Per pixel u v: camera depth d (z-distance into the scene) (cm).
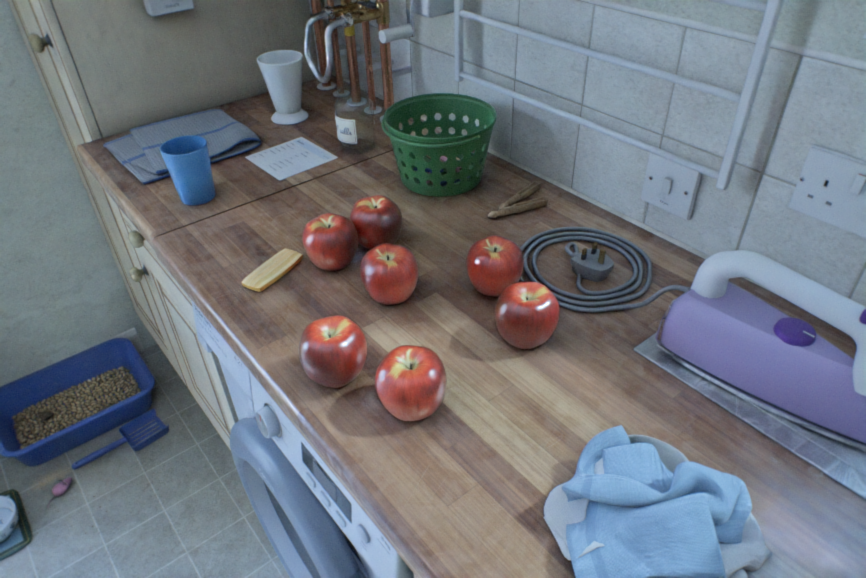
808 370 66.5
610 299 86.9
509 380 75.4
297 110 135.6
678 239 96.9
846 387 64.8
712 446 67.3
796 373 67.1
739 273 69.8
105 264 191.8
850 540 58.7
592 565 54.8
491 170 117.0
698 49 82.2
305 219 104.9
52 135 166.2
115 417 184.9
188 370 162.3
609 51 92.9
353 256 92.7
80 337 197.8
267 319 85.1
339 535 90.7
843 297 63.4
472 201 108.4
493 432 69.4
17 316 182.6
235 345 83.2
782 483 63.6
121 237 158.6
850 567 56.7
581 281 90.2
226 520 163.1
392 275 82.2
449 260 94.9
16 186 166.6
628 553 54.3
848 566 56.7
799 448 66.5
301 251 97.6
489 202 108.0
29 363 191.4
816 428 67.5
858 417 64.8
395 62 136.1
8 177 164.4
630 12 87.5
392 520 61.3
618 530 55.9
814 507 61.4
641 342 80.1
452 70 122.4
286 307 87.0
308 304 87.5
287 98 132.3
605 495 56.8
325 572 90.5
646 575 52.1
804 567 56.8
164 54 132.0
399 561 72.0
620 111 95.7
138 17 125.7
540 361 77.8
